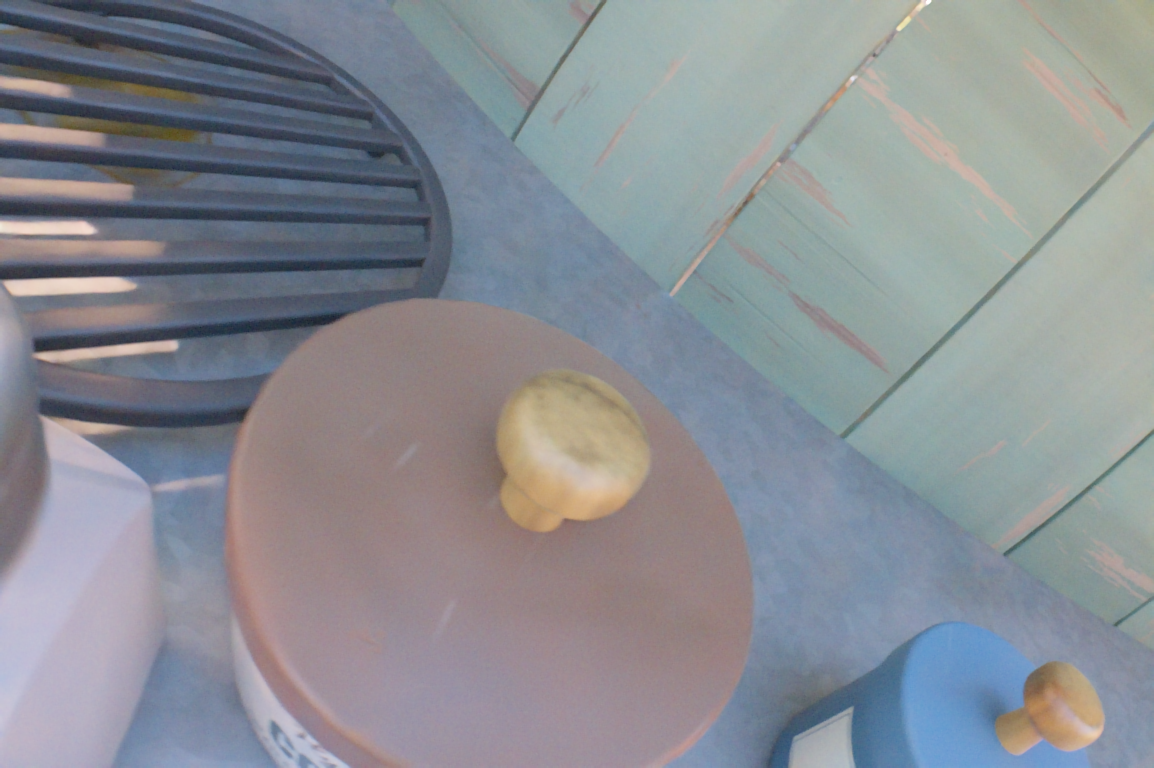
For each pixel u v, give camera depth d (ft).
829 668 0.567
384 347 0.251
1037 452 1.022
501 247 0.693
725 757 0.393
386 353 0.249
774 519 0.717
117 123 0.278
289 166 0.405
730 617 0.303
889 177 0.908
